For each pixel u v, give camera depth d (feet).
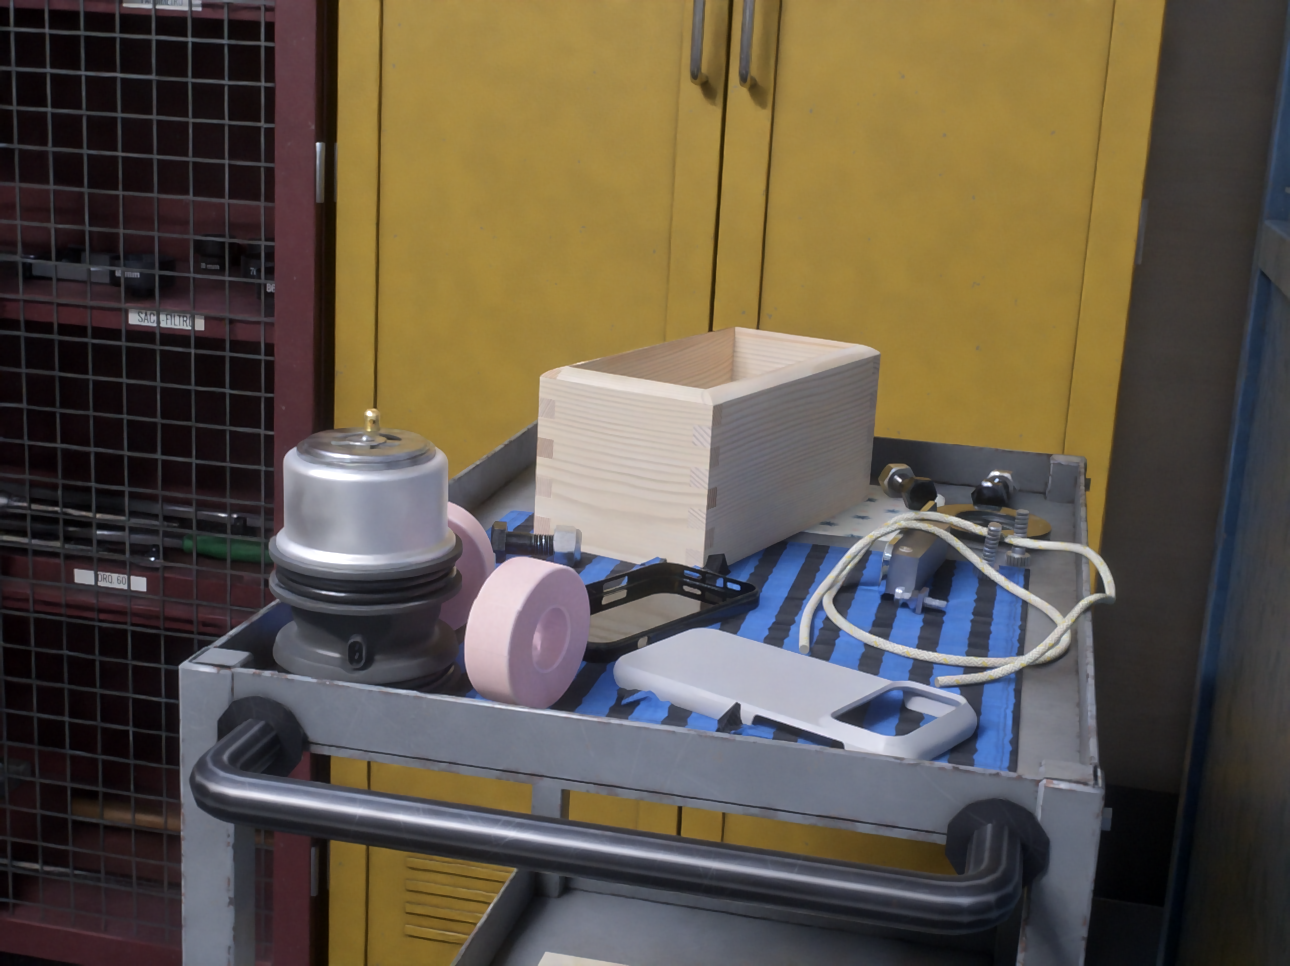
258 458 7.762
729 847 2.238
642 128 5.728
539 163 5.830
